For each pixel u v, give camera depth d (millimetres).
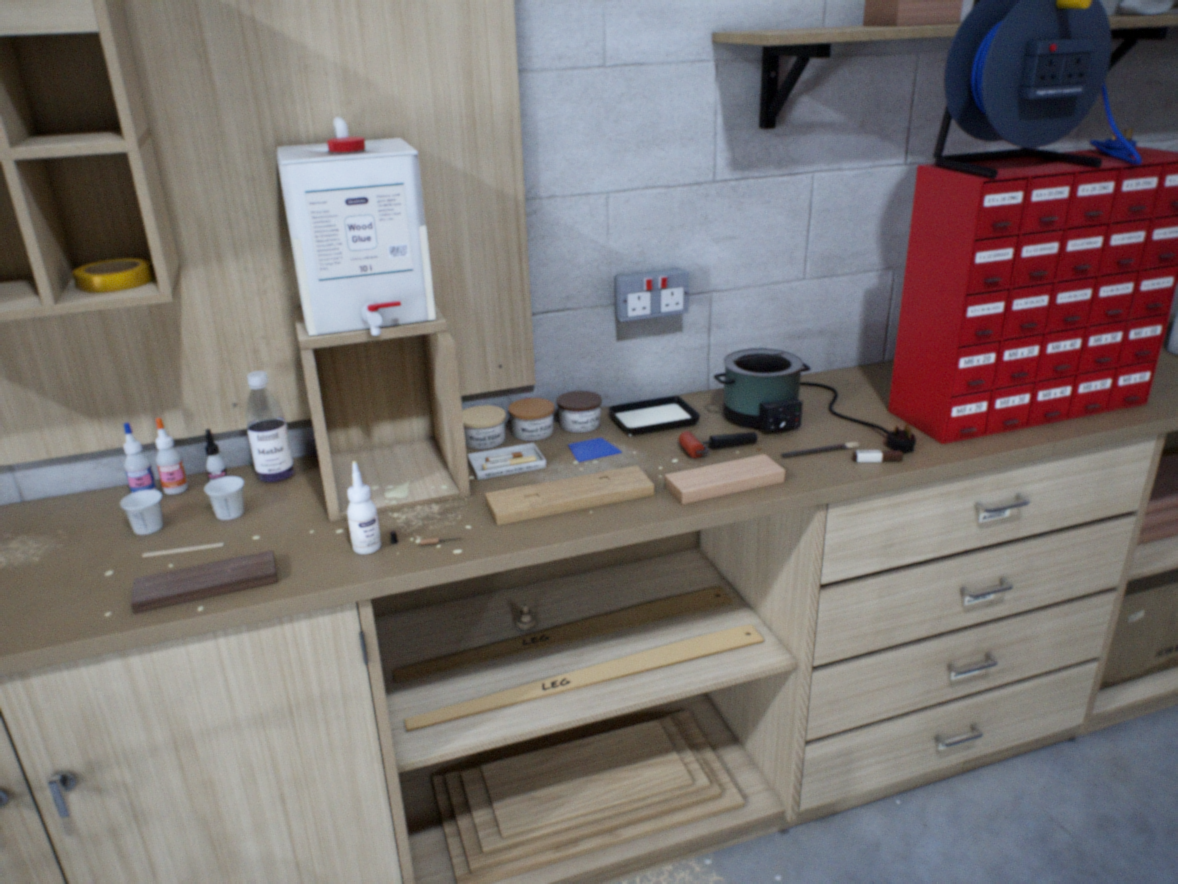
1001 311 1658
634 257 1840
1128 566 1978
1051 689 2065
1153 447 1850
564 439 1810
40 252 1311
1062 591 1939
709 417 1884
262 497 1630
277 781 1485
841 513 1649
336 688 1450
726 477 1595
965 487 1724
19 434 1583
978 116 1627
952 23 1729
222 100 1481
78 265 1509
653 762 2013
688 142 1781
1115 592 2000
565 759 2028
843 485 1607
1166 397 1907
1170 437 2568
